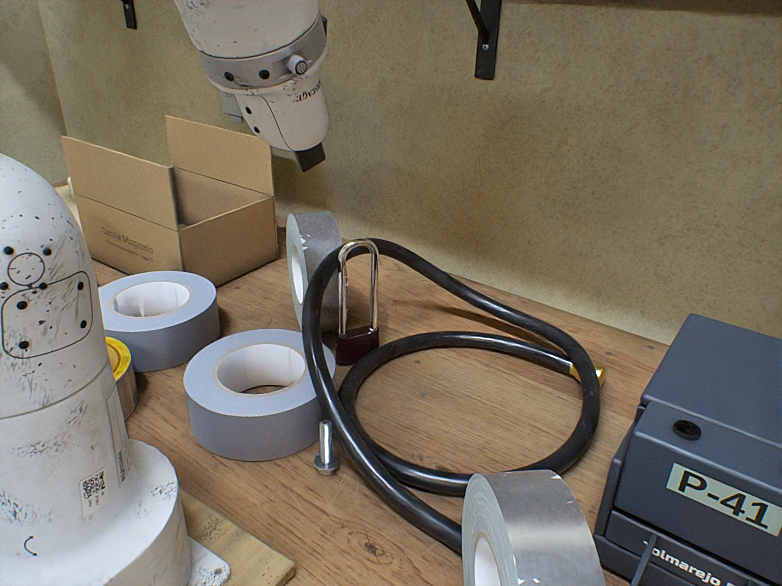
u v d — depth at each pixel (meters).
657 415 0.389
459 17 0.702
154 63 1.049
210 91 0.993
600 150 0.665
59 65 1.223
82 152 0.750
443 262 0.845
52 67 1.240
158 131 1.113
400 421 0.565
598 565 0.287
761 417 0.393
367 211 0.891
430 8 0.719
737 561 0.367
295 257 0.697
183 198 0.926
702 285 0.654
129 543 0.337
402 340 0.654
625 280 0.702
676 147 0.620
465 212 0.794
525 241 0.759
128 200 0.732
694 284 0.659
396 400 0.592
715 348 0.463
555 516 0.304
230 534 0.434
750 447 0.366
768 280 0.615
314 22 0.355
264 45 0.336
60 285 0.271
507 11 0.668
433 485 0.481
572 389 0.617
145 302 0.691
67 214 0.279
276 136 0.393
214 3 0.313
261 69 0.346
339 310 0.611
